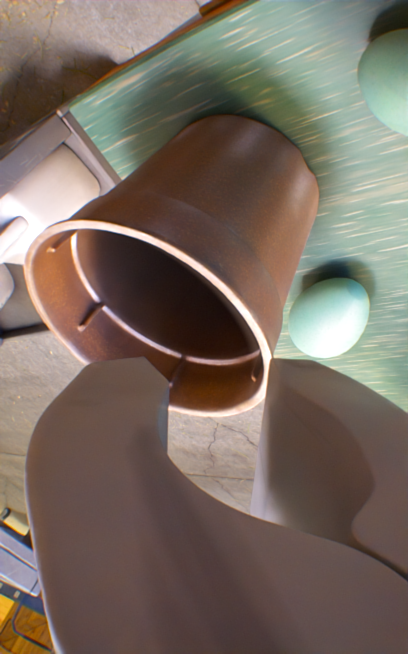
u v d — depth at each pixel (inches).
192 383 15.40
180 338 16.25
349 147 14.21
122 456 3.71
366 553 3.10
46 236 11.68
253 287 11.48
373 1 11.06
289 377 5.37
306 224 14.64
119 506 3.25
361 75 10.86
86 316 15.32
